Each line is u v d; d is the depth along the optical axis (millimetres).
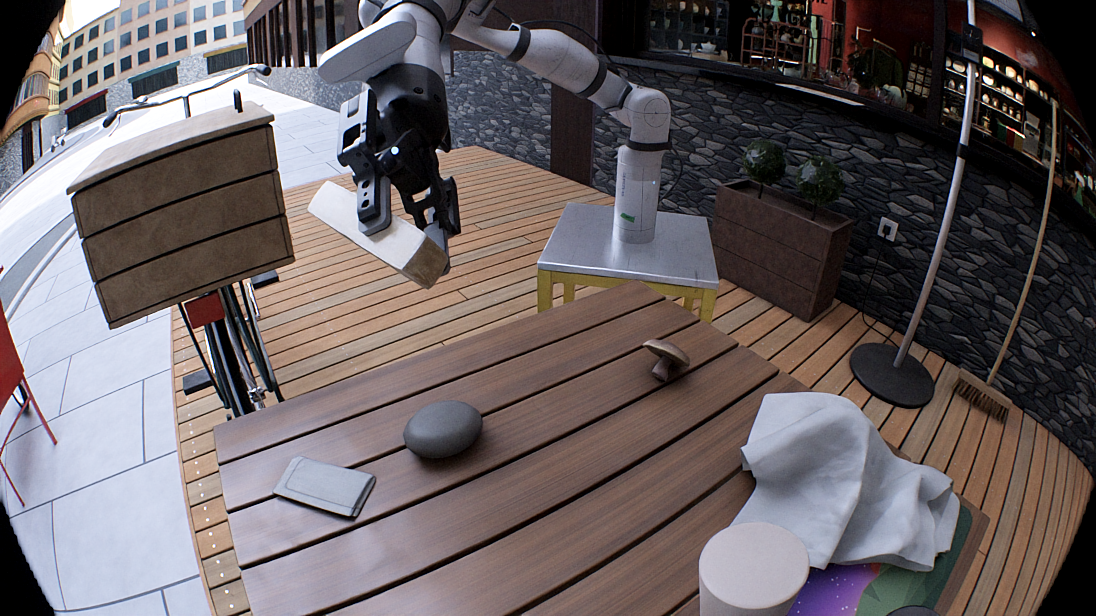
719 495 402
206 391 1537
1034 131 3515
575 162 3377
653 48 3046
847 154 1866
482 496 405
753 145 1979
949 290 1639
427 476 420
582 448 453
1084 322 1019
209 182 555
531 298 2100
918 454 1297
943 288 1662
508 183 3388
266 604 295
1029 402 1353
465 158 3963
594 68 862
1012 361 1419
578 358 567
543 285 1029
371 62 364
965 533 318
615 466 434
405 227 305
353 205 337
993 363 1509
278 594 305
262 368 1030
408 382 527
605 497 405
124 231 495
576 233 1126
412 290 2149
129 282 526
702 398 509
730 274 2228
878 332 1897
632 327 620
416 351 1793
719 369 550
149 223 518
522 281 2234
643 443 457
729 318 1987
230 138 549
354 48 346
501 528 378
